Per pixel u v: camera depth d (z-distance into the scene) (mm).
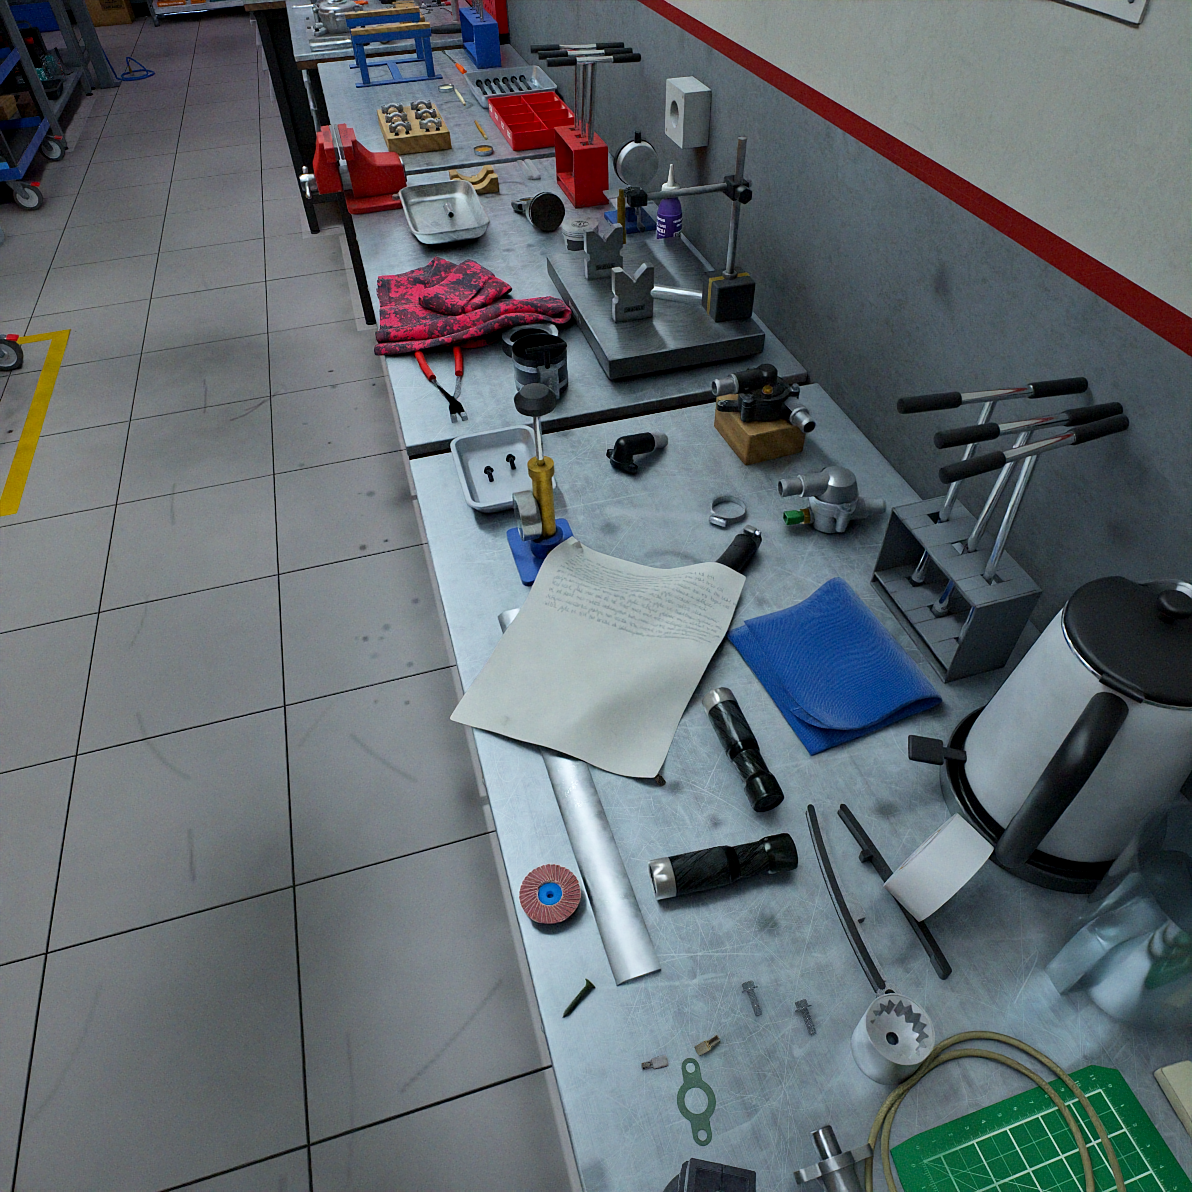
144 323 3200
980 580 773
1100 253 704
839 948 650
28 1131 1328
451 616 903
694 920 668
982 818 701
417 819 1711
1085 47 671
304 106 3439
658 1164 553
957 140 836
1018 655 851
